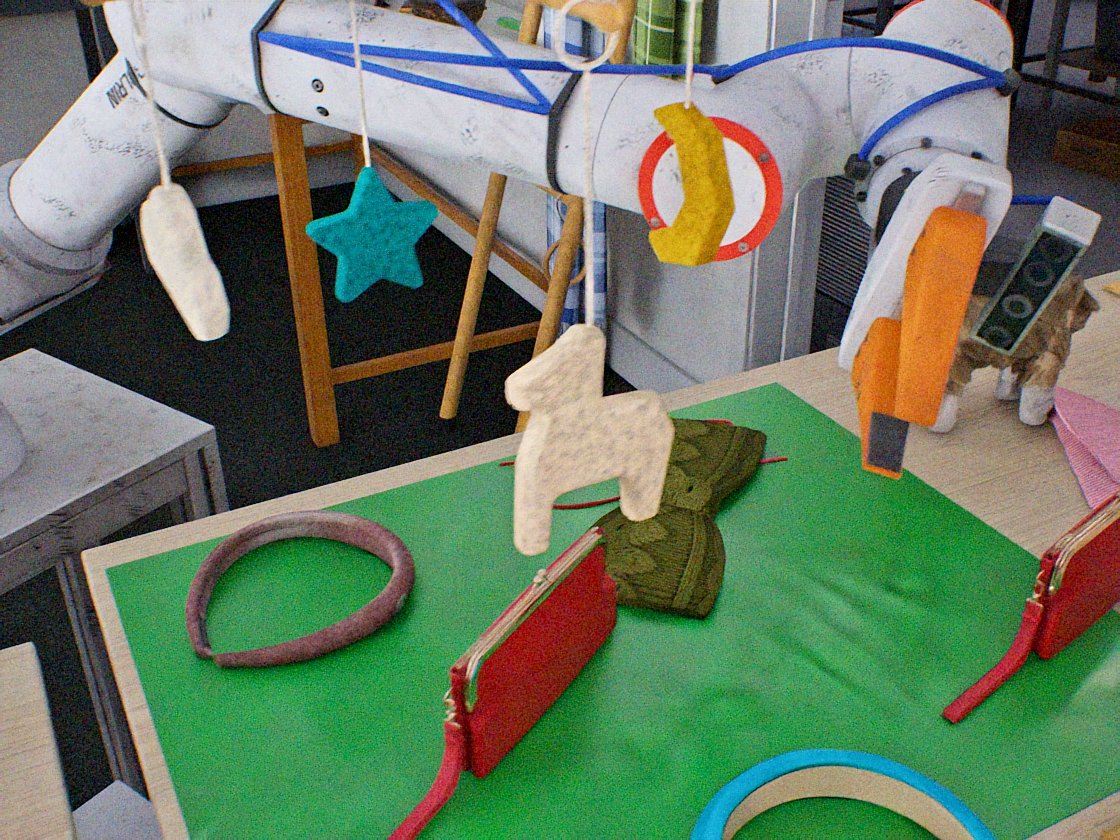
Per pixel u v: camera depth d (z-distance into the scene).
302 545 0.822
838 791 0.614
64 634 2.139
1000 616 0.745
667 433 0.419
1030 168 4.370
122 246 3.813
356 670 0.710
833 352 1.071
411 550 0.815
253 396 2.916
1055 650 0.708
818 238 2.411
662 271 2.704
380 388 2.943
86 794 1.810
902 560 0.797
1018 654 0.698
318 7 0.707
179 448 1.117
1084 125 4.458
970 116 0.635
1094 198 4.077
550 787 0.628
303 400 2.895
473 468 0.907
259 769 0.642
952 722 0.665
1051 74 4.976
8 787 0.635
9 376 1.242
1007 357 0.925
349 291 0.577
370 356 3.098
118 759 1.540
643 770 0.638
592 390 0.395
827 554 0.804
